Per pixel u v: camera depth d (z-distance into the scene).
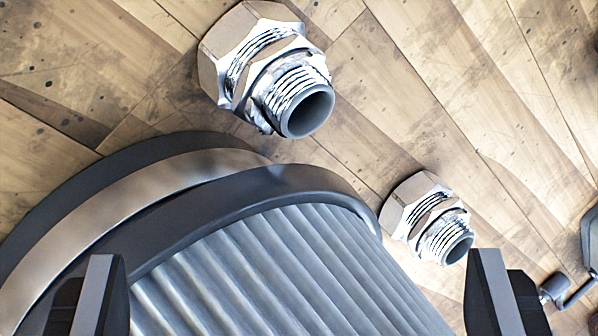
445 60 0.392
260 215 0.282
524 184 0.528
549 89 0.472
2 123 0.266
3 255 0.294
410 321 0.282
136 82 0.288
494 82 0.431
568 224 0.616
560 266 0.661
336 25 0.332
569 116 0.507
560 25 0.435
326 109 0.297
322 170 0.310
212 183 0.279
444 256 0.427
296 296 0.267
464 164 0.465
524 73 0.443
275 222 0.286
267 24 0.289
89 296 0.219
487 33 0.399
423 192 0.431
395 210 0.432
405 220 0.432
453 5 0.370
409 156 0.425
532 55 0.437
